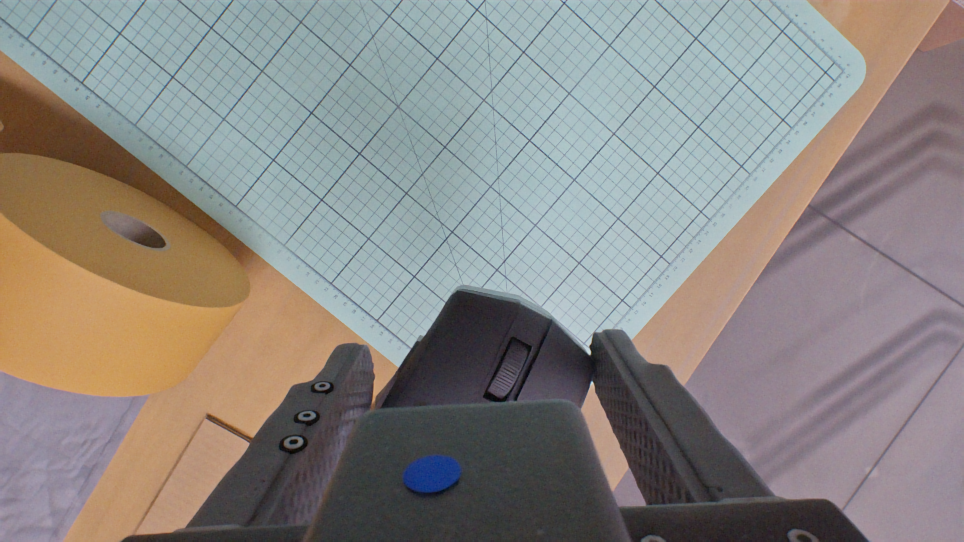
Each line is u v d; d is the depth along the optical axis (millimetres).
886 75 436
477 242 440
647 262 446
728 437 1419
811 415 1418
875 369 1409
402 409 71
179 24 416
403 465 59
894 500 1451
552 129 432
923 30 433
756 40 428
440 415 69
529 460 59
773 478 1435
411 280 442
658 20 425
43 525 459
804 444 1427
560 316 449
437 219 437
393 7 418
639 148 435
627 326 452
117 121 422
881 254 1375
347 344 181
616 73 428
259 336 447
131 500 459
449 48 423
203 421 446
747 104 434
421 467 58
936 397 1422
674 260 446
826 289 1381
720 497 97
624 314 450
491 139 431
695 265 447
